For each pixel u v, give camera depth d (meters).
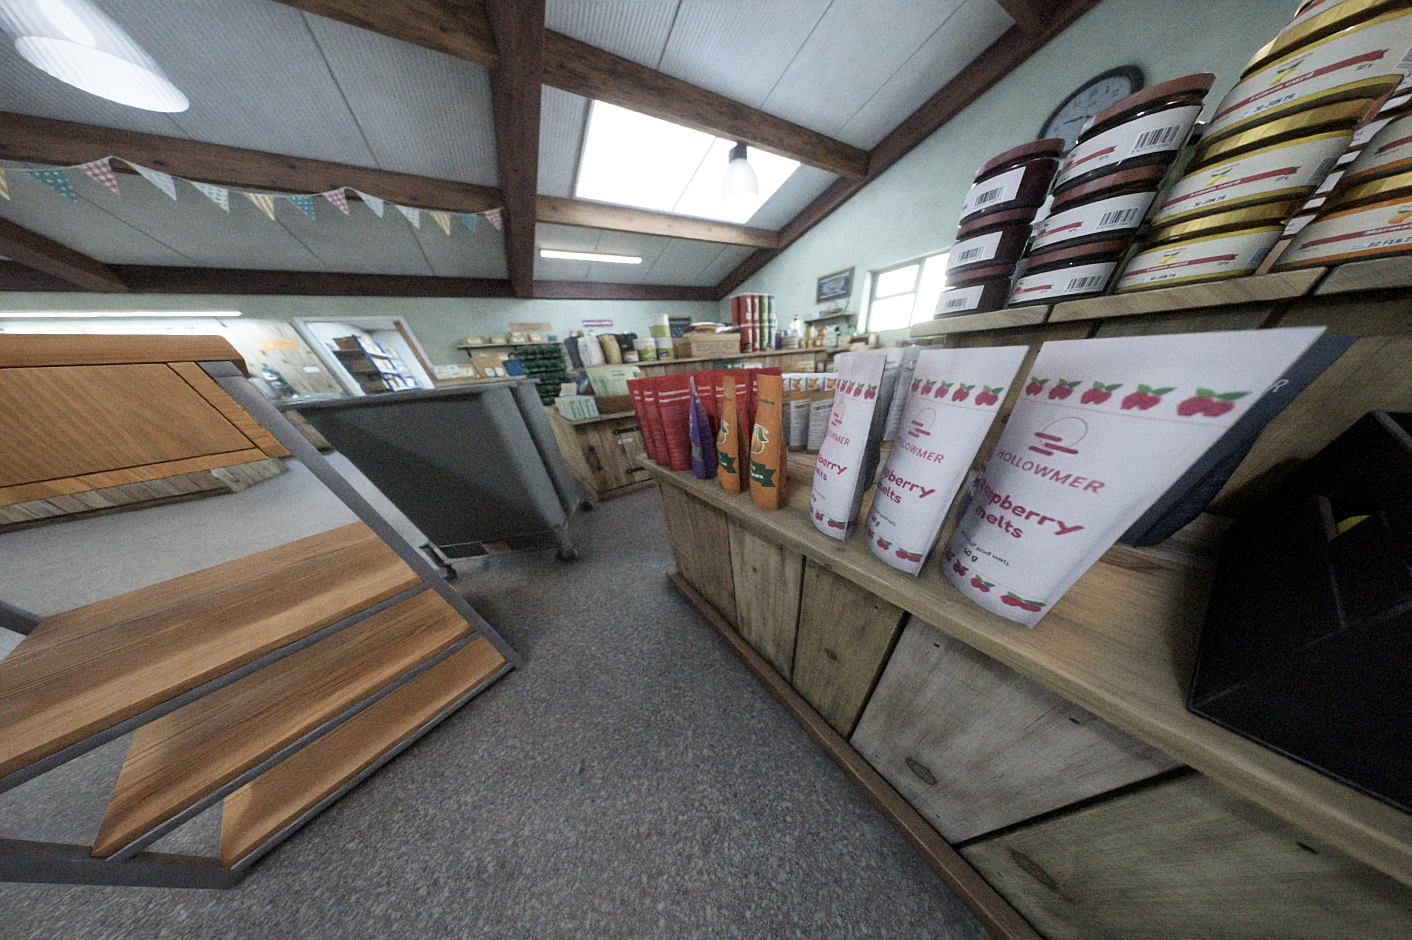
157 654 0.436
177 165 2.199
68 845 0.366
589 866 0.462
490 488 0.977
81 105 1.903
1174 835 0.207
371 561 0.625
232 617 0.498
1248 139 0.235
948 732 0.334
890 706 0.399
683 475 0.595
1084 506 0.174
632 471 1.762
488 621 0.950
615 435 1.615
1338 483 0.205
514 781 0.567
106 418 0.312
